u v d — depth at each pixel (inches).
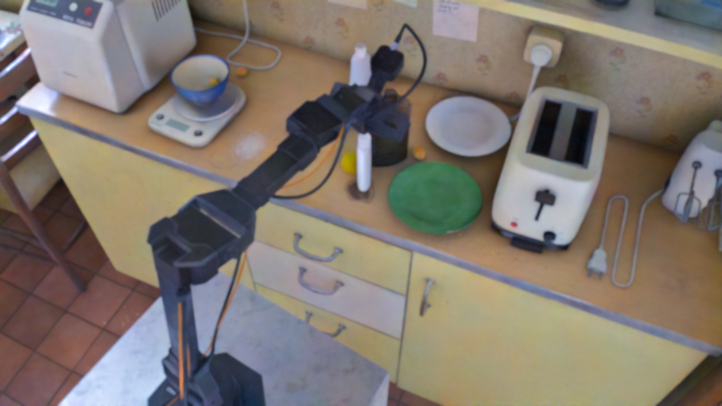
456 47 52.40
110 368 42.43
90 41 47.44
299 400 41.06
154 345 43.63
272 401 41.00
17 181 69.33
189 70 53.06
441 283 47.92
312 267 54.90
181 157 50.09
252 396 40.86
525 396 56.35
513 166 40.20
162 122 51.69
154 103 54.45
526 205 41.34
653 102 48.42
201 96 50.39
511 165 40.38
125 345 43.60
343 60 58.69
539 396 55.21
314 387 41.65
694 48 33.85
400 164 49.69
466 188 47.24
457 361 56.76
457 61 53.44
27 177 69.67
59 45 49.52
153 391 41.02
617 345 44.29
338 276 54.13
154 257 28.83
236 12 60.09
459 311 49.94
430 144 51.23
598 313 41.60
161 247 29.05
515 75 52.03
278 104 54.46
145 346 43.57
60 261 74.49
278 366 42.64
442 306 50.48
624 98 49.29
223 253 29.12
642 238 44.86
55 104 54.37
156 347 43.53
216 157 50.11
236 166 49.46
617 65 47.38
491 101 54.84
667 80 46.47
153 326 44.62
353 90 37.44
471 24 49.95
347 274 53.25
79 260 83.47
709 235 45.03
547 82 51.23
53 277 81.60
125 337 44.02
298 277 55.15
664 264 43.34
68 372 72.71
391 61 38.09
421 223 44.94
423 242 44.54
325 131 33.59
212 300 46.07
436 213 45.96
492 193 47.68
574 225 41.61
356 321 59.41
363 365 42.71
